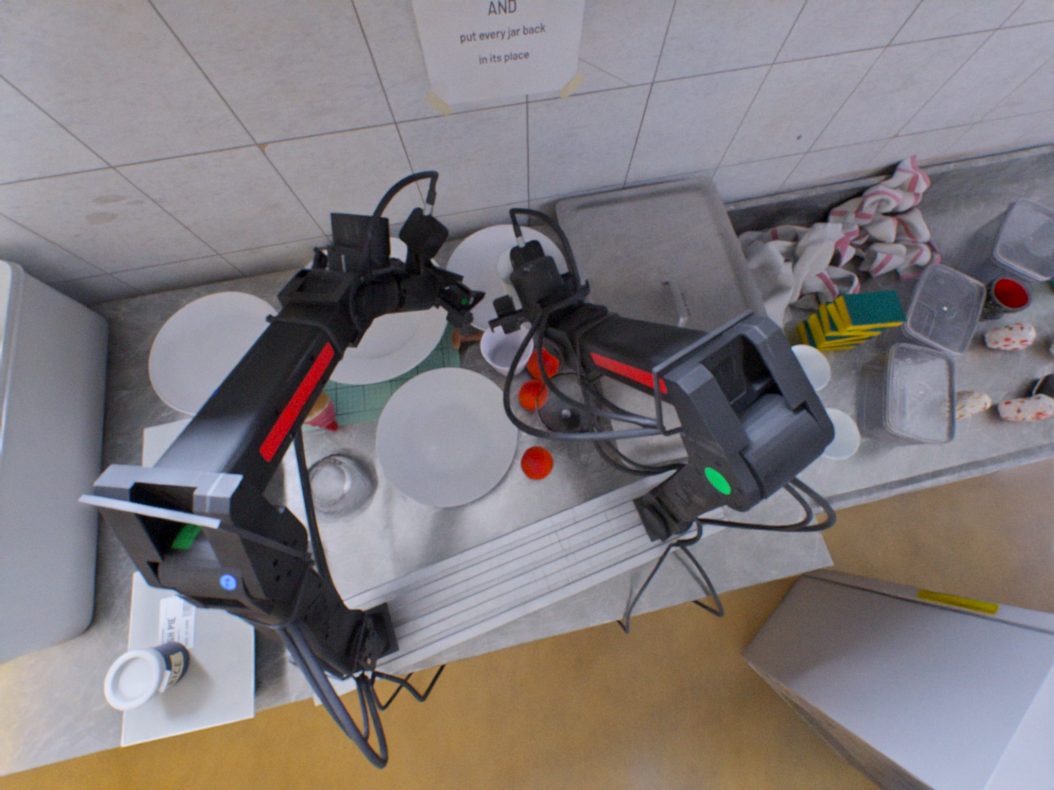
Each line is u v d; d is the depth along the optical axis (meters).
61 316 0.679
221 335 0.759
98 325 0.744
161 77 0.480
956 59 0.704
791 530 0.486
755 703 1.507
